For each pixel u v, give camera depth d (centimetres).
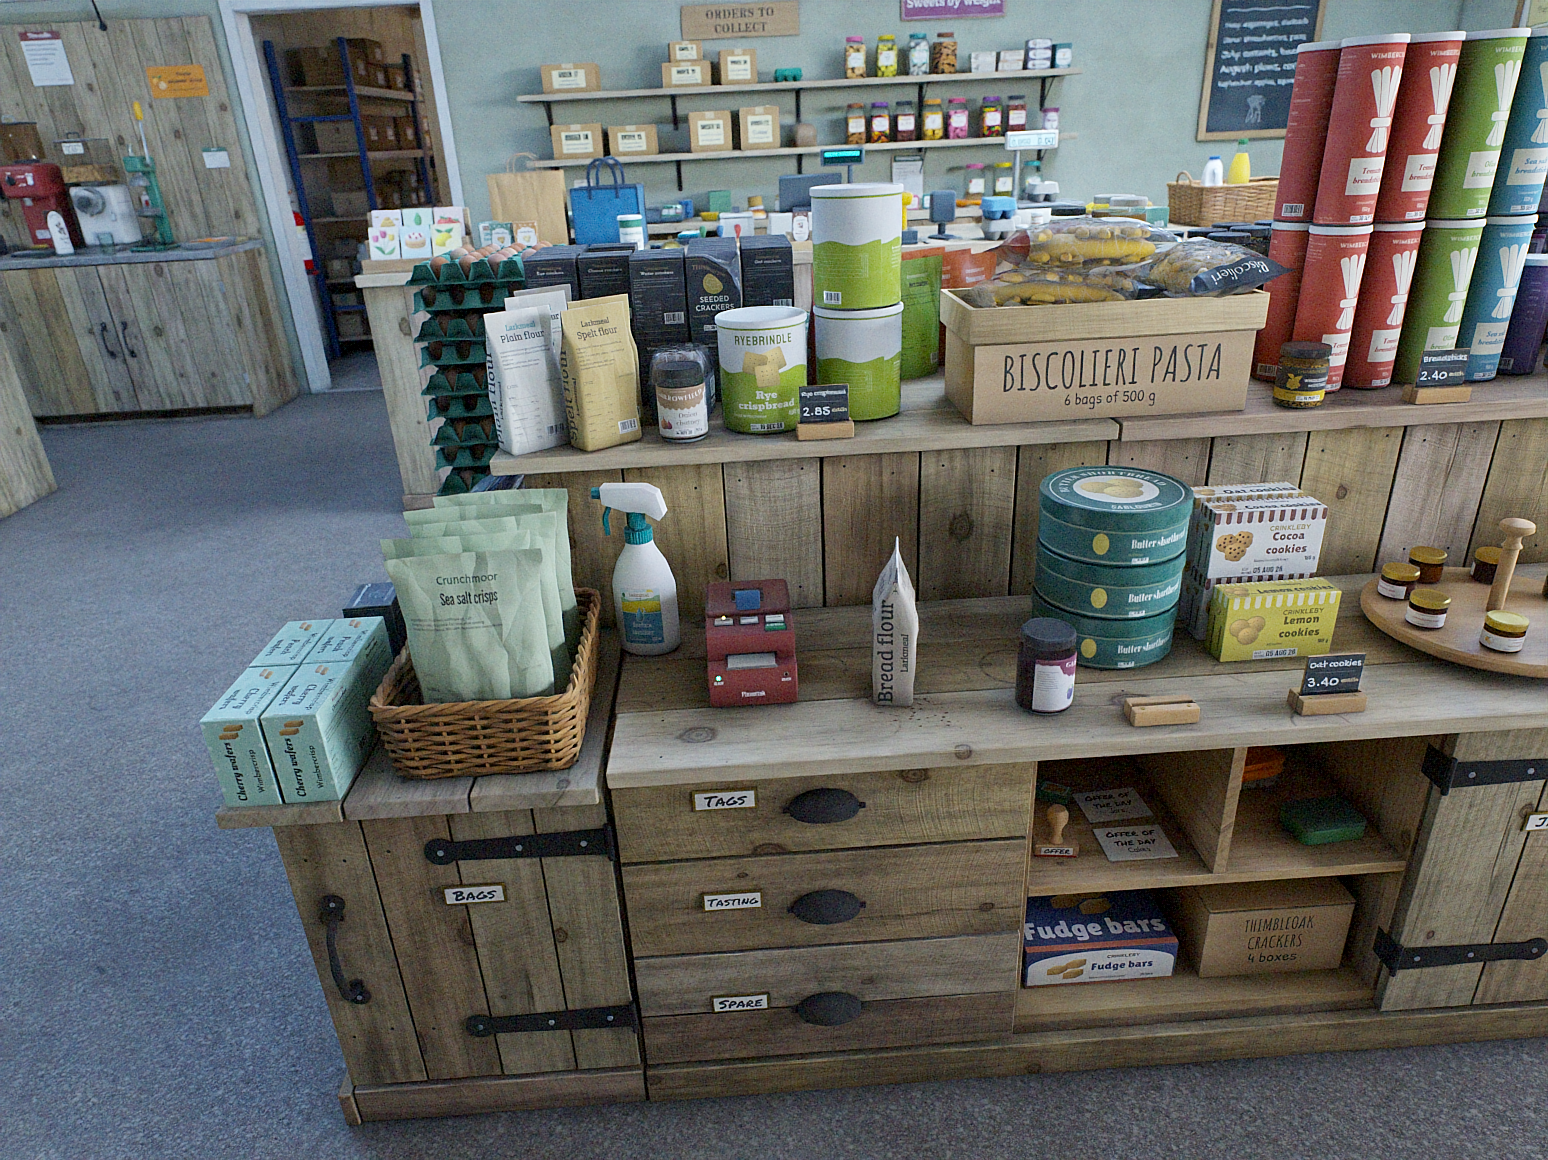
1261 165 575.8
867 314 140.6
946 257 173.9
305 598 323.7
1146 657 131.1
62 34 519.7
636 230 356.1
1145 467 147.0
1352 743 149.9
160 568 353.7
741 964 138.2
